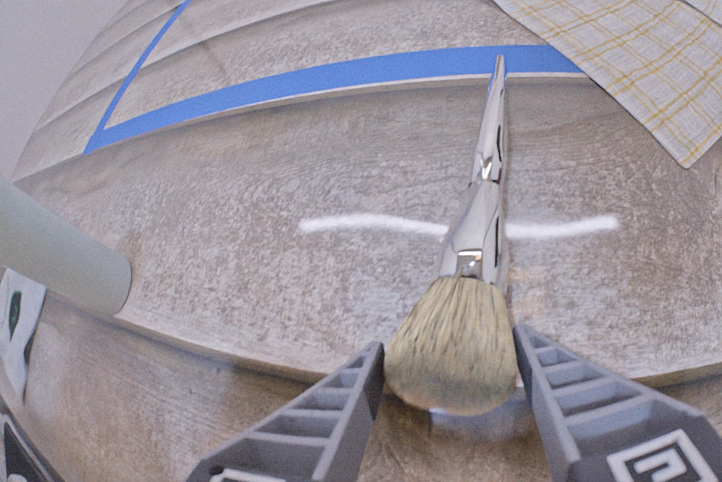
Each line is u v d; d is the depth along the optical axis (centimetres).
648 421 6.4
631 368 12.0
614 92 18.1
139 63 36.7
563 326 13.6
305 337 15.7
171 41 36.3
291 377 15.0
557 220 15.7
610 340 12.8
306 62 25.1
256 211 19.6
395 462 12.4
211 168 22.3
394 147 19.5
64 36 51.5
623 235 14.6
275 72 25.5
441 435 12.6
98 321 18.9
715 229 13.4
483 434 12.3
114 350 17.5
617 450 5.1
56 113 44.5
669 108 16.7
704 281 12.5
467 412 11.1
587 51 19.9
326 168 19.9
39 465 12.9
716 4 19.9
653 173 15.5
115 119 31.2
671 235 14.0
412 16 25.1
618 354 12.4
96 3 58.6
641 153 16.2
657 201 14.9
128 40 45.2
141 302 18.7
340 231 17.9
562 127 17.9
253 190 20.4
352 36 25.4
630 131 16.9
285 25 28.9
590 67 19.2
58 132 38.6
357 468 8.0
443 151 18.7
